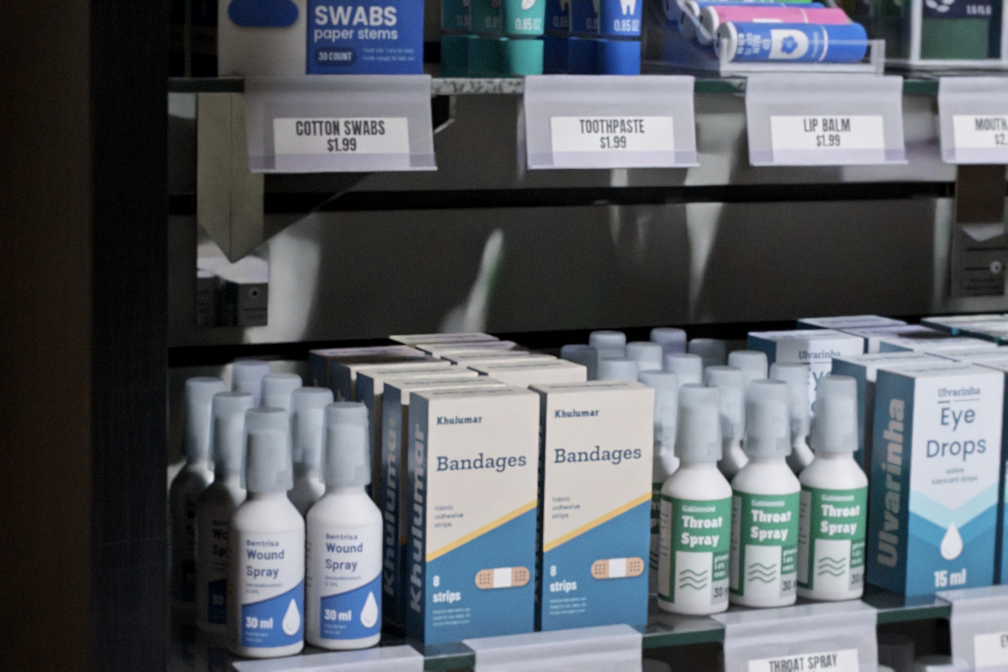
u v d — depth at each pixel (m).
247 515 0.982
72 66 0.914
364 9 0.965
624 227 1.345
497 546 1.022
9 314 1.015
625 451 1.039
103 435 0.914
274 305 1.267
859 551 1.099
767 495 1.074
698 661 1.403
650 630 1.387
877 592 1.452
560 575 1.036
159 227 0.912
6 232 1.014
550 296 1.332
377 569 1.004
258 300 1.260
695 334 1.388
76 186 0.915
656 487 1.094
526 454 1.021
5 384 1.026
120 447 0.918
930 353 1.175
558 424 1.026
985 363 1.141
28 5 0.968
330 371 1.108
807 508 1.096
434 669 0.996
